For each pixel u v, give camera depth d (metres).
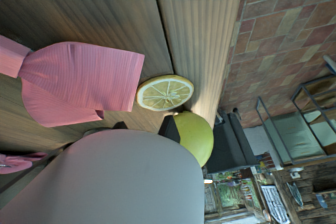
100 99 0.085
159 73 0.113
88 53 0.069
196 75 0.121
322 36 1.304
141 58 0.081
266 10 1.021
